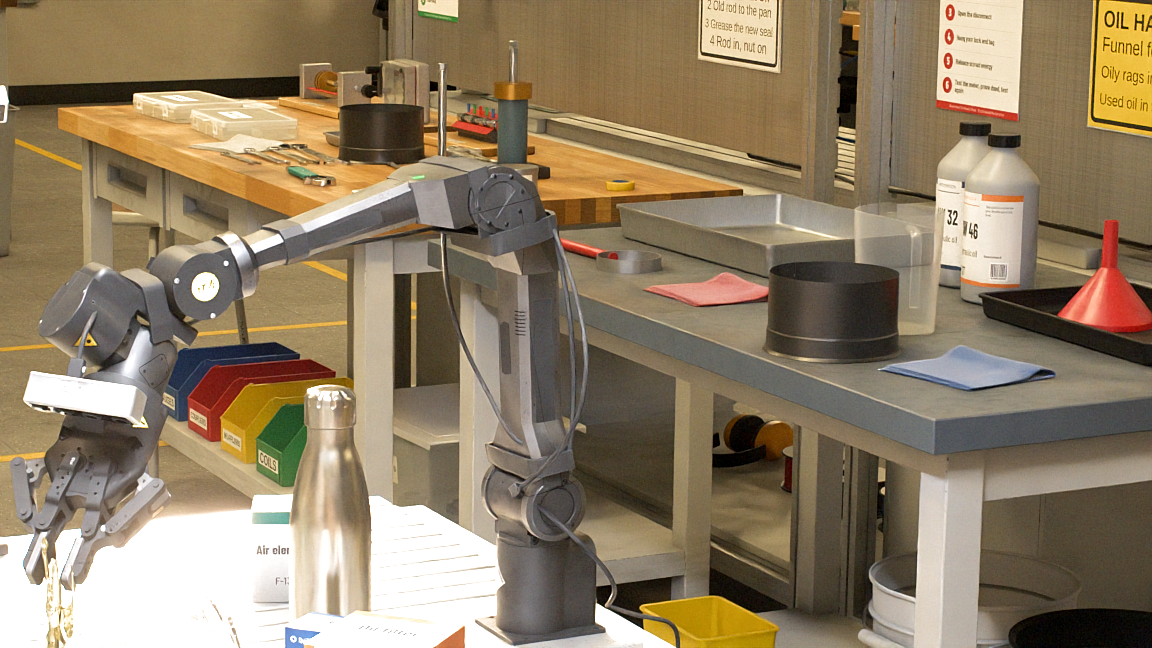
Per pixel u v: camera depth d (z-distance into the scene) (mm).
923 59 4169
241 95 13939
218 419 5364
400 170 2282
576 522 2351
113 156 5402
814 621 4218
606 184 4472
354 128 4755
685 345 3248
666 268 3695
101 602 2510
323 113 5502
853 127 11066
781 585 4585
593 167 4752
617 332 3404
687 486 4592
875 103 4239
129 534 2065
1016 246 3419
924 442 2802
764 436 5330
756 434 5344
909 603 3326
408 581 2586
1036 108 3919
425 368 6014
